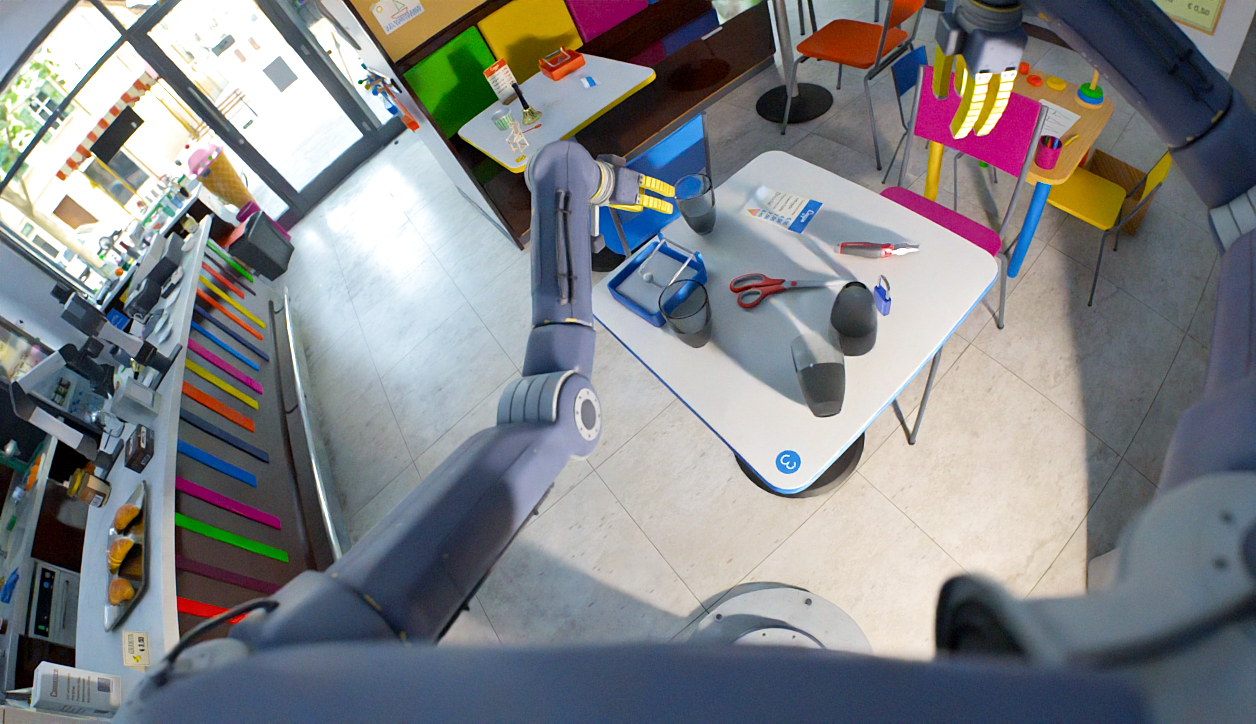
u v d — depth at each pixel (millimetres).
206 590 1066
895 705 65
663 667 82
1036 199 1138
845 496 1326
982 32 336
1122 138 1471
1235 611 61
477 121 1753
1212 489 95
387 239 3087
